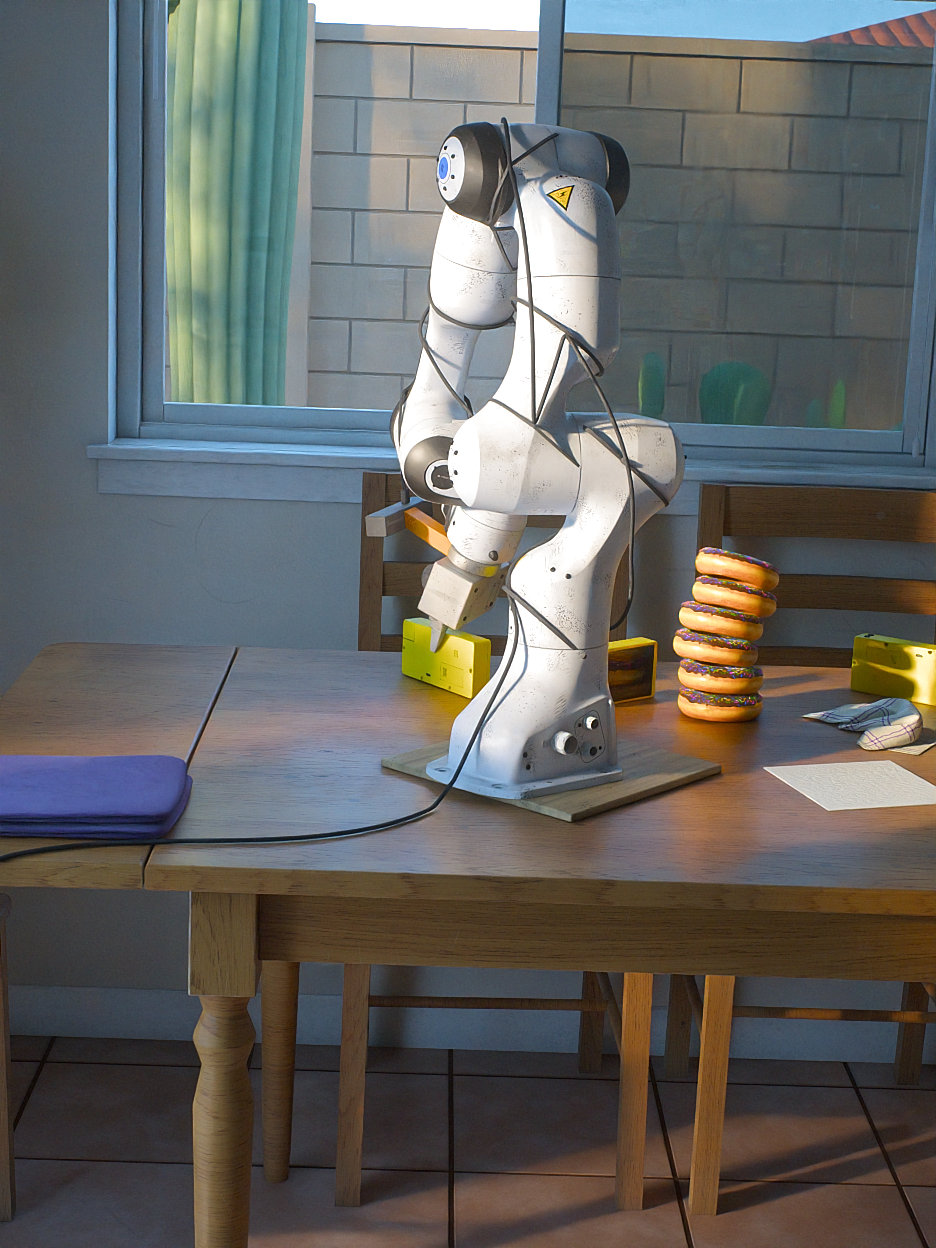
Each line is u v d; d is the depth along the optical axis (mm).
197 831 2035
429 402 2538
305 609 3199
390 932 2012
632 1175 2842
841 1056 3358
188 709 2481
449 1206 2849
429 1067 3280
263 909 2006
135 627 3203
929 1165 3018
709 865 1994
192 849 1981
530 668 2215
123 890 3296
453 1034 3344
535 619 2206
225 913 1983
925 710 2613
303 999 3332
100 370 3116
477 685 2575
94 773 2132
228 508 3164
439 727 2445
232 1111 2034
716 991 2784
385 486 3077
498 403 2169
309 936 2012
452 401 2551
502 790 2149
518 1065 3300
